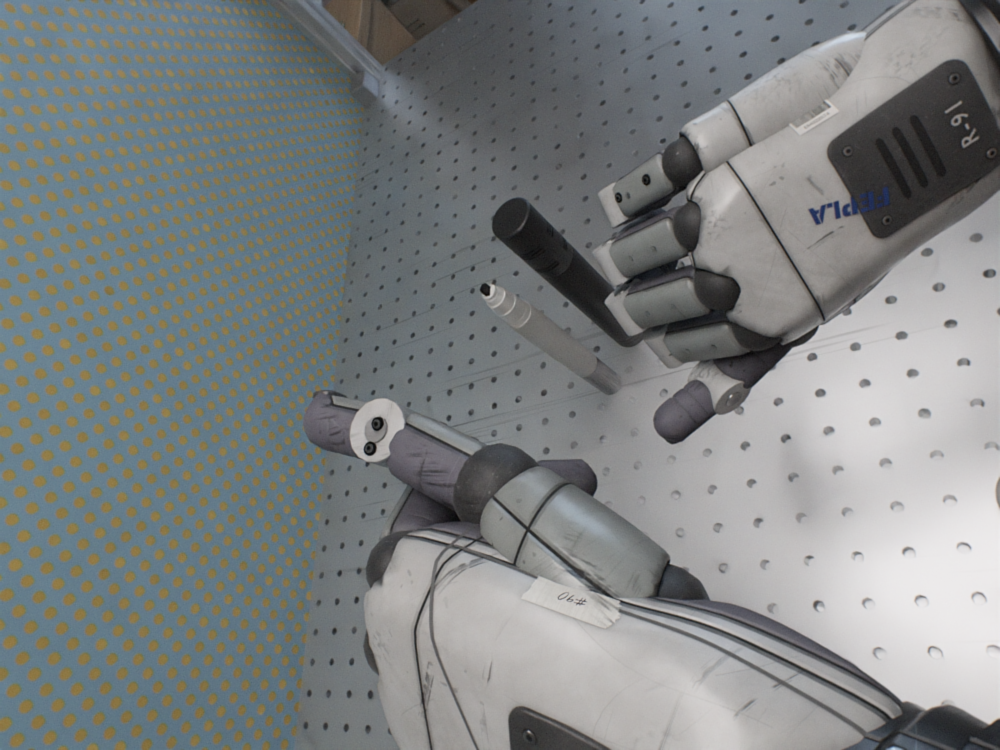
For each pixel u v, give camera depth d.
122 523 0.484
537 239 0.376
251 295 0.634
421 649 0.130
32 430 0.449
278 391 0.633
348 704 0.538
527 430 0.526
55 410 0.465
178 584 0.508
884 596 0.350
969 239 0.384
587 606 0.118
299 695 0.573
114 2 0.585
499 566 0.130
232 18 0.702
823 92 0.188
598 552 0.125
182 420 0.543
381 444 0.161
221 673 0.519
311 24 0.790
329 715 0.546
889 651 0.341
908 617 0.341
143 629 0.479
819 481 0.387
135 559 0.486
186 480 0.534
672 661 0.106
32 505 0.439
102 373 0.498
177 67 0.625
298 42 0.783
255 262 0.648
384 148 0.797
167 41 0.623
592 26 0.647
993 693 0.312
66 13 0.544
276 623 0.571
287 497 0.613
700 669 0.104
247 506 0.575
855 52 0.187
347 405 0.172
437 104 0.762
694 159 0.196
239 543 0.560
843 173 0.186
